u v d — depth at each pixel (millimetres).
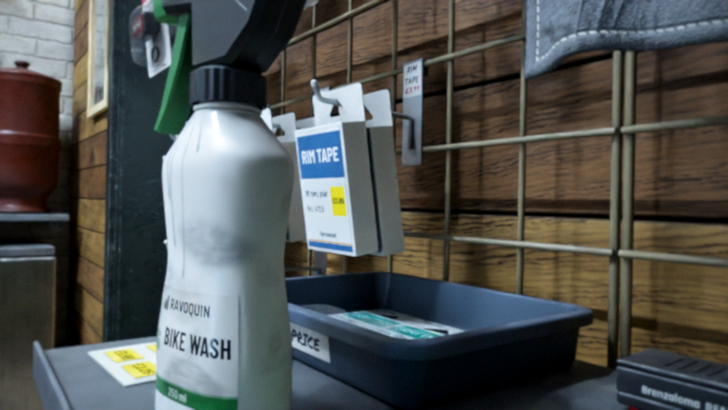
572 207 397
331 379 295
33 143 1940
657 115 349
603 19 232
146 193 1671
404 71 488
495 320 384
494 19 460
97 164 1849
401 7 559
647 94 354
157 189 1690
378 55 589
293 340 324
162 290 1703
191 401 215
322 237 437
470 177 478
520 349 291
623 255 326
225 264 213
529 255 426
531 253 425
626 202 329
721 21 211
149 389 274
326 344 294
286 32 222
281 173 219
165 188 234
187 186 220
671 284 340
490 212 484
